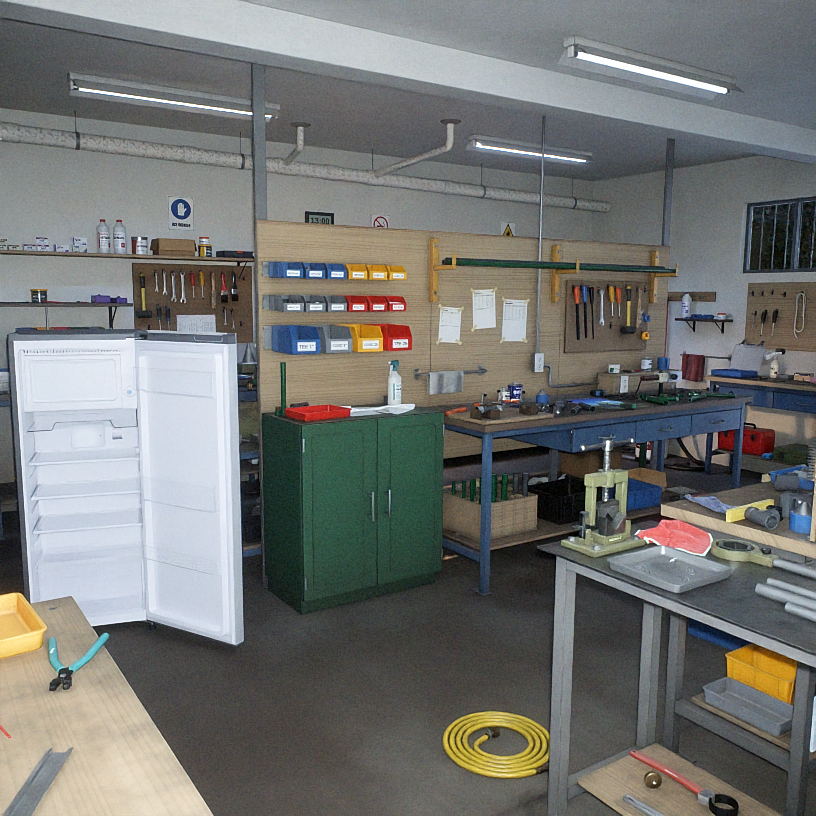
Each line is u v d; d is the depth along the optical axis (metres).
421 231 4.323
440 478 4.028
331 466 3.661
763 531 2.217
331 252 4.035
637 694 3.005
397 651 3.355
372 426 3.760
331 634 3.519
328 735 2.709
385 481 3.841
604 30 3.567
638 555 1.923
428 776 2.481
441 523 4.068
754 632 1.567
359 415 3.845
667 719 2.595
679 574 1.825
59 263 5.445
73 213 5.455
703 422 4.840
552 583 4.166
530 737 2.672
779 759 2.268
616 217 7.961
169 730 2.733
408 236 4.282
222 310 6.115
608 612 3.787
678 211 7.345
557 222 7.969
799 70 4.169
